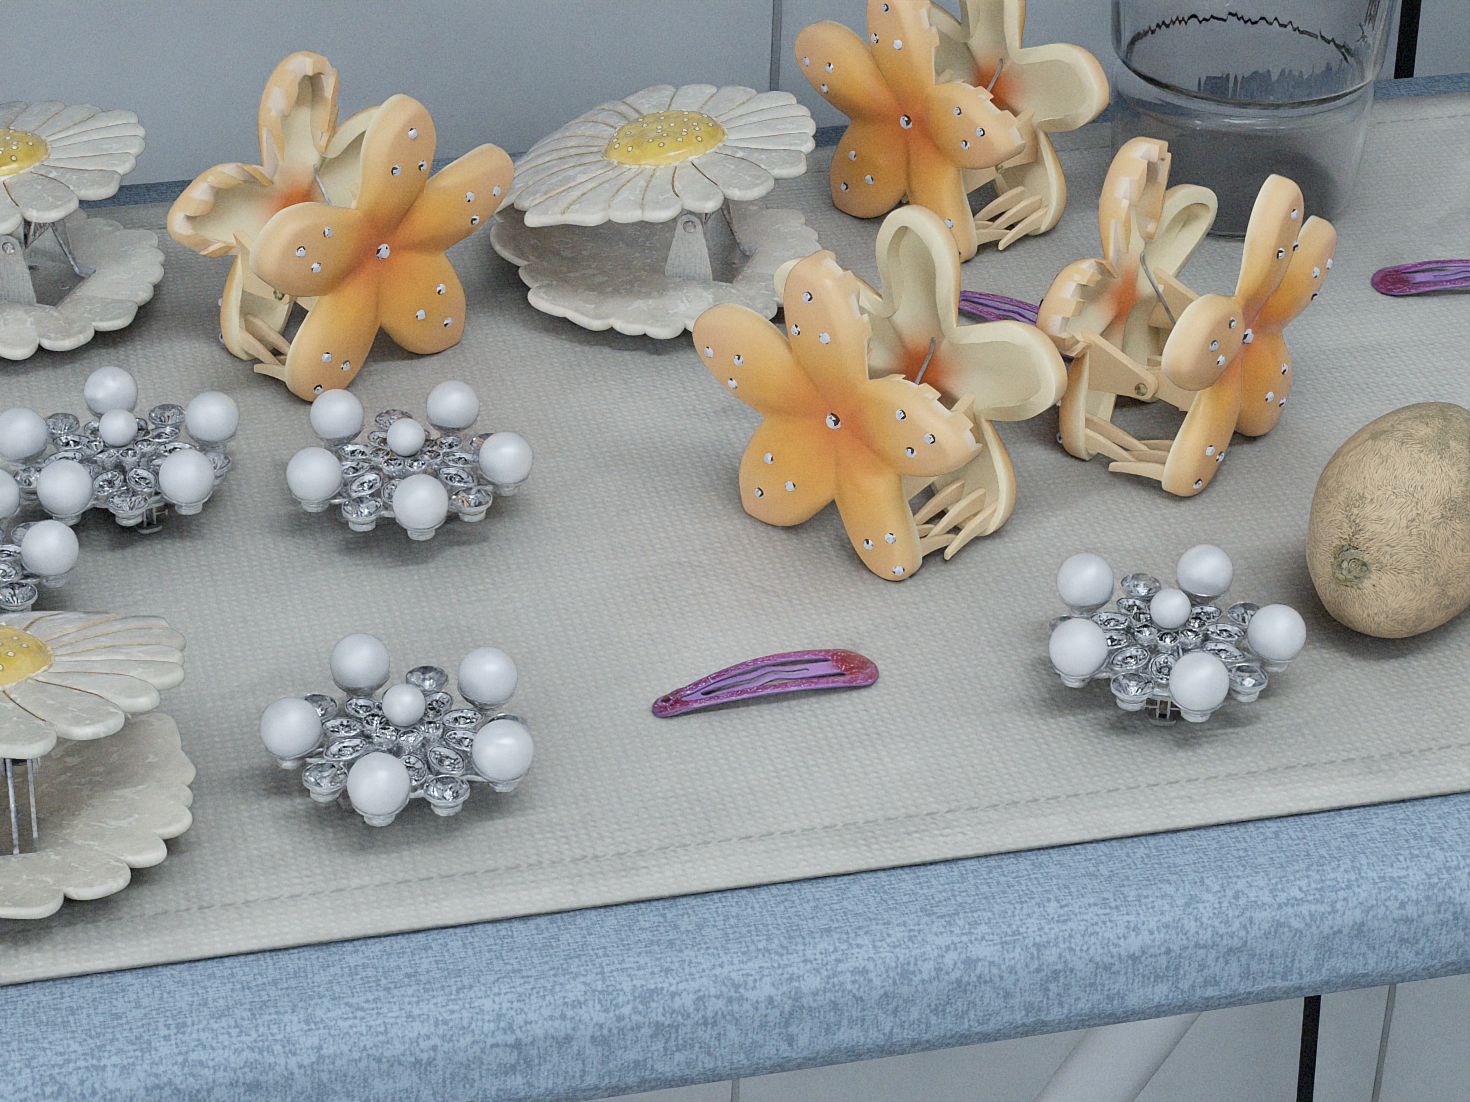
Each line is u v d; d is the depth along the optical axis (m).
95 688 0.677
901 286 0.806
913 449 0.768
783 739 0.742
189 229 0.841
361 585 0.786
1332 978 0.718
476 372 0.868
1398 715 0.756
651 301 0.884
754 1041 0.688
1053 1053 1.327
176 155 1.057
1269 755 0.742
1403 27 1.110
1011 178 0.944
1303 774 0.736
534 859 0.704
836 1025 0.691
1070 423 0.836
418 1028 0.669
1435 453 0.756
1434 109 1.010
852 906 0.698
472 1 1.056
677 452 0.838
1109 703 0.756
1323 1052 1.362
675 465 0.833
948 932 0.694
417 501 0.779
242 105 1.055
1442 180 0.973
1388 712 0.757
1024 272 0.920
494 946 0.684
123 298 0.876
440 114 1.072
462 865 0.702
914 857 0.708
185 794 0.705
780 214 0.925
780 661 0.760
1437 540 0.754
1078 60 0.908
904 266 0.805
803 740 0.742
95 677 0.681
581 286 0.889
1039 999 0.701
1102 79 0.908
